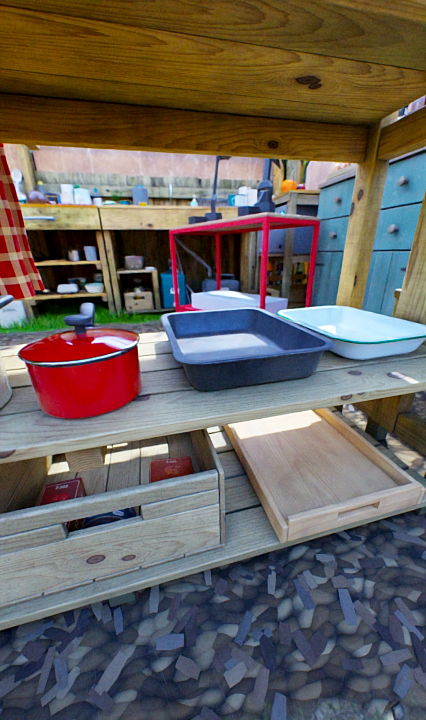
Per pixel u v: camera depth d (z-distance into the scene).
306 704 0.357
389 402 0.675
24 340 1.944
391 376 0.435
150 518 0.404
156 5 0.312
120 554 0.418
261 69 0.426
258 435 0.746
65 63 0.402
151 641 0.418
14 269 0.610
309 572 0.502
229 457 0.682
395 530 0.573
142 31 0.348
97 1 0.305
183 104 0.521
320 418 0.814
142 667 0.392
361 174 0.676
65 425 0.330
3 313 2.240
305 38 0.366
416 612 0.444
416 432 0.618
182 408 0.360
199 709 0.355
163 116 0.533
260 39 0.366
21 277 0.624
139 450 0.702
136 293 2.439
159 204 2.729
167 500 0.401
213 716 0.348
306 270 2.686
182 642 0.416
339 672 0.383
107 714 0.353
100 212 2.085
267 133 0.588
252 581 0.491
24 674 0.387
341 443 0.707
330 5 0.317
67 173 2.460
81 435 0.311
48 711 0.356
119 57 0.393
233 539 0.487
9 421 0.341
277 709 0.352
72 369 0.312
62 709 0.358
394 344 0.487
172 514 0.415
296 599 0.464
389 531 0.572
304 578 0.493
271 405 0.362
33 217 1.945
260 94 0.494
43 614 0.398
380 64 0.423
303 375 0.426
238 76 0.442
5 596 0.391
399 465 0.643
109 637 0.424
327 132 0.616
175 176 2.673
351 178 1.360
